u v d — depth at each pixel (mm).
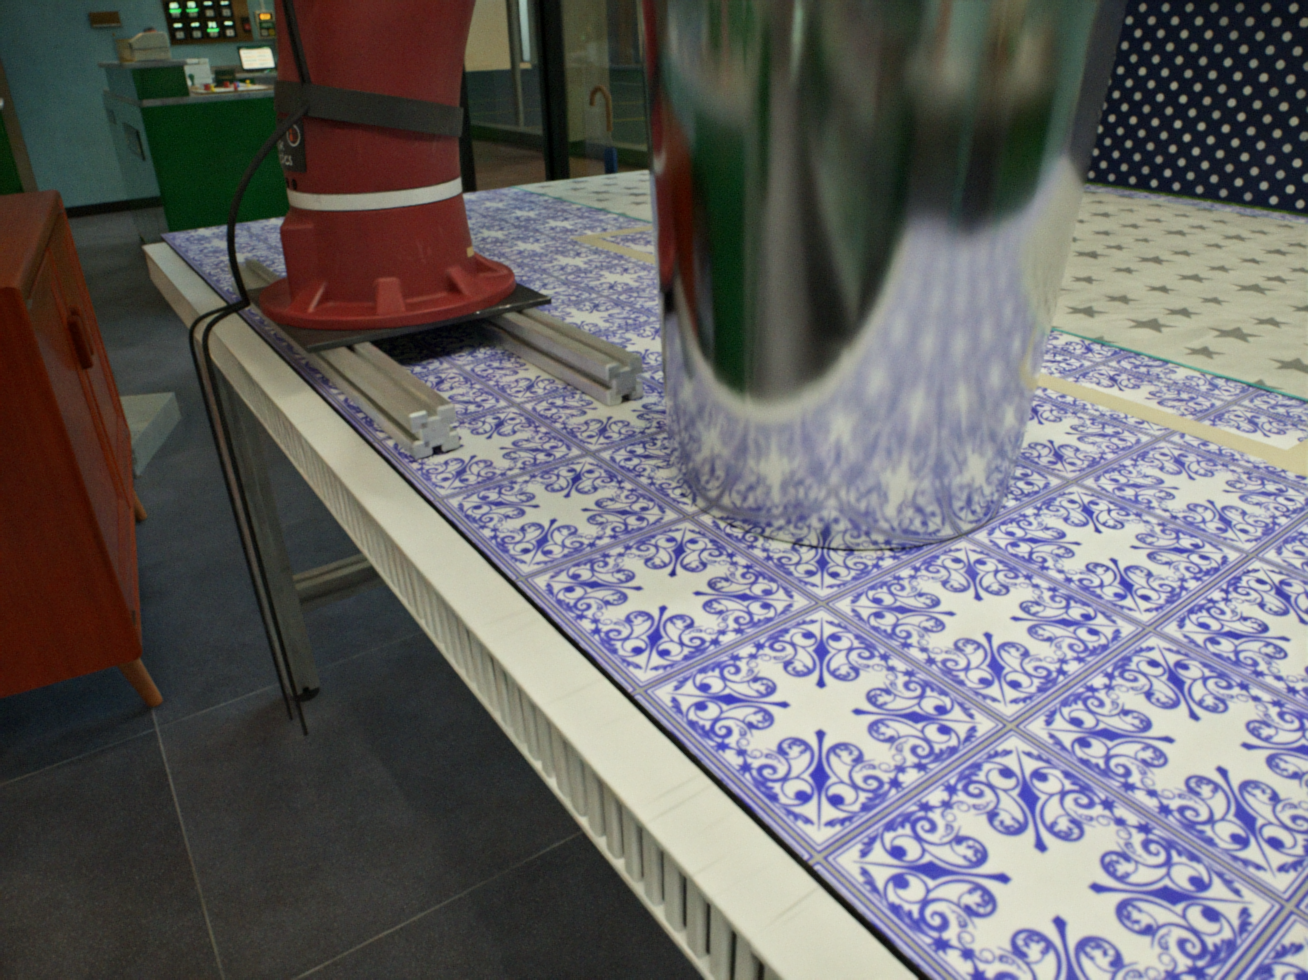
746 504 446
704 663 362
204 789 1362
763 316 392
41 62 5616
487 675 394
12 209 1665
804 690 346
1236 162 1239
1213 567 416
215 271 994
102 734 1473
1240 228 1109
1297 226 1122
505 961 1101
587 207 1292
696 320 422
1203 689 339
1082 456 526
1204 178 1281
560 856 1245
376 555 508
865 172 346
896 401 394
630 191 1405
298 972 1088
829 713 334
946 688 345
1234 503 471
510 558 436
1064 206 380
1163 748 312
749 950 258
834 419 402
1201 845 274
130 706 1536
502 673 378
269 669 1625
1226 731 319
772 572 421
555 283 906
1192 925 249
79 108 5831
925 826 285
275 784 1371
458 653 424
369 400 594
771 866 276
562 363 652
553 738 346
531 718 363
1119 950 243
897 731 324
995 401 411
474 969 1092
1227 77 1216
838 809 292
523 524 466
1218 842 275
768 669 357
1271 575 408
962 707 335
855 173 347
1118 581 407
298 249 667
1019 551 433
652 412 598
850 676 352
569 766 340
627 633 381
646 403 612
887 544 433
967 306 376
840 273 368
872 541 432
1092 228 1110
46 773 1392
